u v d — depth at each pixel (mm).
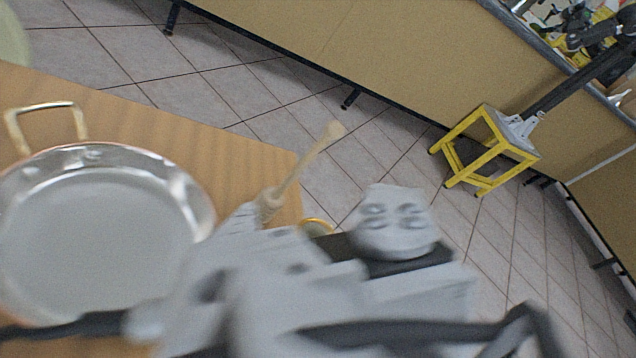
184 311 62
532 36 1731
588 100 2197
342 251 88
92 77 1184
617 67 2420
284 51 1683
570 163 2765
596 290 2547
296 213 301
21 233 181
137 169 236
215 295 76
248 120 1506
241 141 317
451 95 2003
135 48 1383
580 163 2786
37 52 1123
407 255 81
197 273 74
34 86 236
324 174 1576
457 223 1989
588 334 2069
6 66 234
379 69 1789
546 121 2307
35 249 180
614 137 2561
